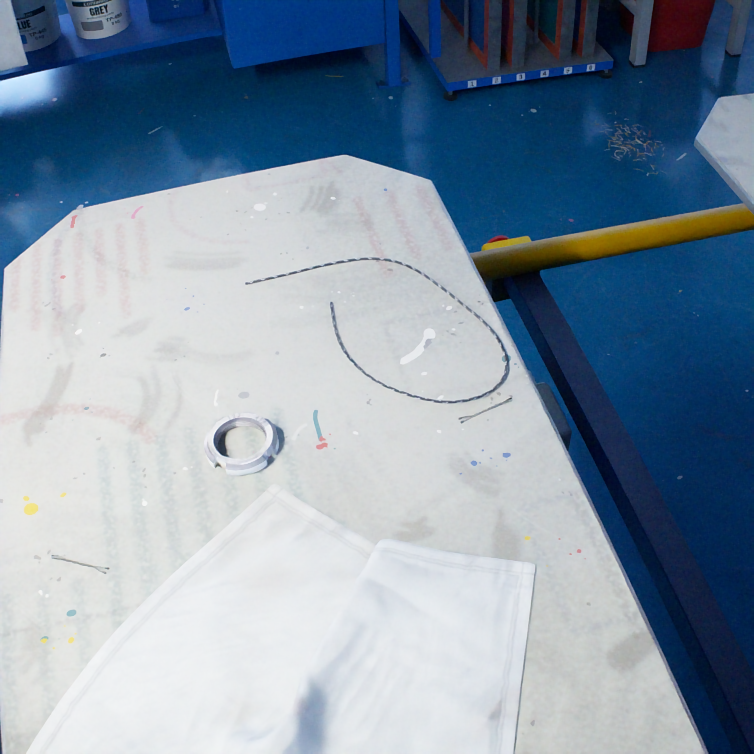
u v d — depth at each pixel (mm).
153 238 942
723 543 1648
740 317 2036
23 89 2889
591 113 2614
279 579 671
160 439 764
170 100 2764
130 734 592
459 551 682
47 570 682
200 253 922
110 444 763
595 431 1082
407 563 669
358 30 2576
